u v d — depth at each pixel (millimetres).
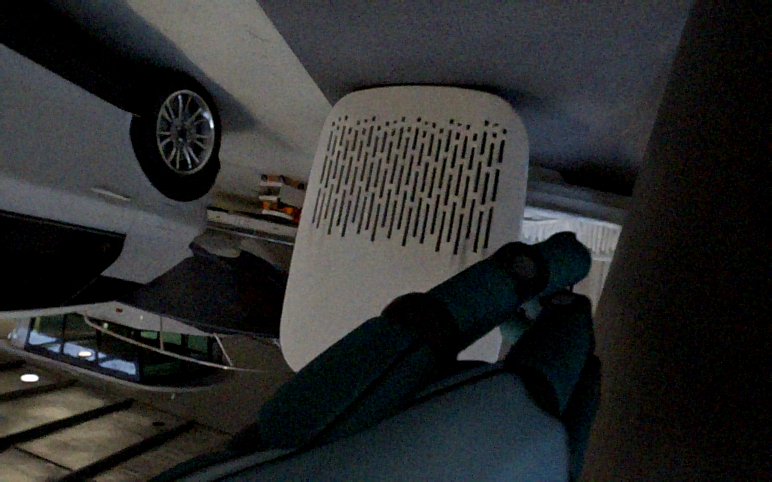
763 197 116
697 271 128
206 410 9637
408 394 71
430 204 378
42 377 10334
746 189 120
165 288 5917
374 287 384
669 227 143
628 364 143
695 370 120
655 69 313
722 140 132
